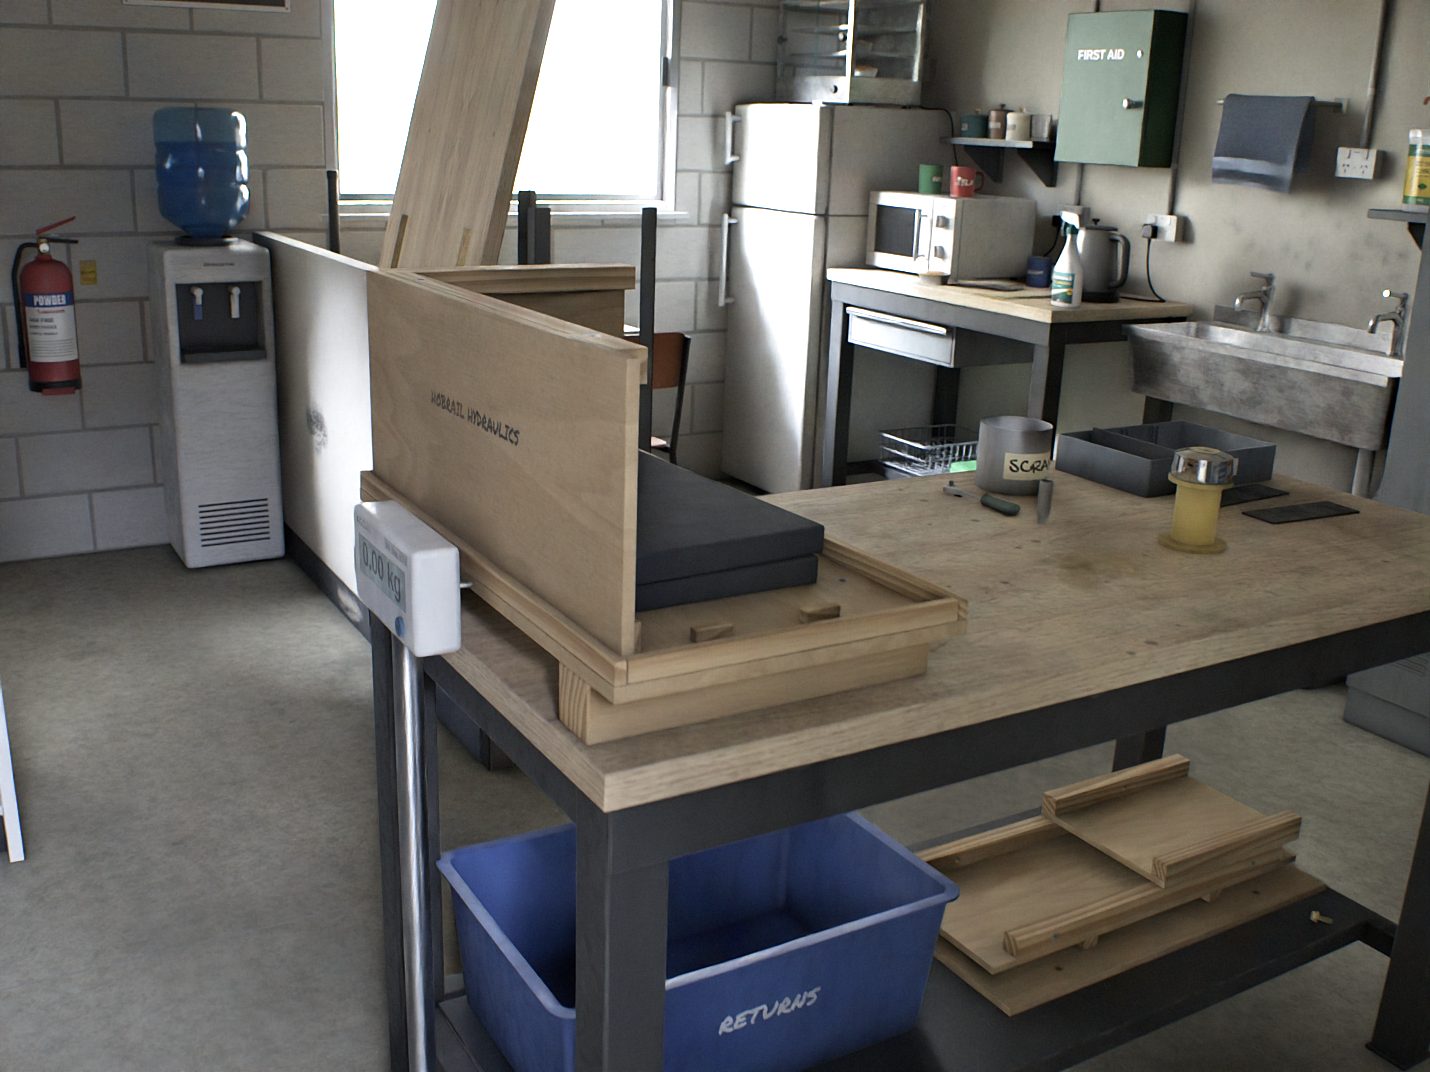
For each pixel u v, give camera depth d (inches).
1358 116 144.13
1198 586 66.64
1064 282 156.11
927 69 200.25
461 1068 69.40
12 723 123.78
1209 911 84.67
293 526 170.46
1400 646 69.11
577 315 69.82
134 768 116.42
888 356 200.05
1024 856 88.29
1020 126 180.06
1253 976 79.86
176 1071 79.68
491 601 53.58
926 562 68.83
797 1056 69.03
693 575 52.56
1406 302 140.02
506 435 51.54
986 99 192.63
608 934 48.20
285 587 162.17
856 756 51.59
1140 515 78.85
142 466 172.49
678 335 156.21
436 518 59.60
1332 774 123.32
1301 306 153.24
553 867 75.48
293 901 97.82
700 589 52.82
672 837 48.14
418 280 60.45
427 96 120.46
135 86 160.26
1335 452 151.76
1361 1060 84.18
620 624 45.06
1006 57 188.20
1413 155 131.48
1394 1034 83.70
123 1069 79.58
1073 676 55.95
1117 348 177.60
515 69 104.91
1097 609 62.89
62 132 157.58
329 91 171.95
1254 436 160.91
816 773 50.79
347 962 91.01
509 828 109.27
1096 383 181.50
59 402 165.40
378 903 98.06
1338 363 145.47
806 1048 69.16
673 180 199.78
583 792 48.26
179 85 162.70
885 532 73.68
